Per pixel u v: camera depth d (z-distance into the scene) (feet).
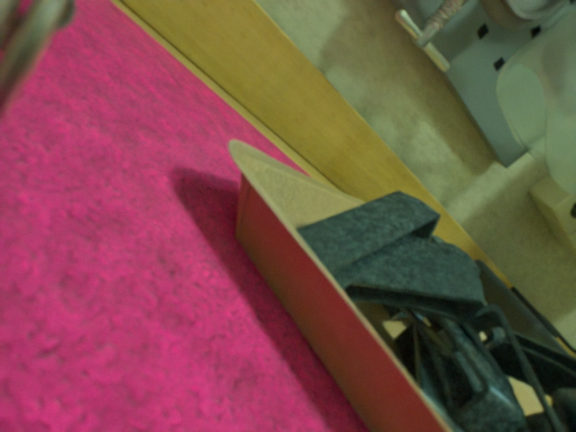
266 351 0.287
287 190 0.455
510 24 0.912
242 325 0.287
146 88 0.497
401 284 0.381
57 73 0.346
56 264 0.201
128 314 0.213
